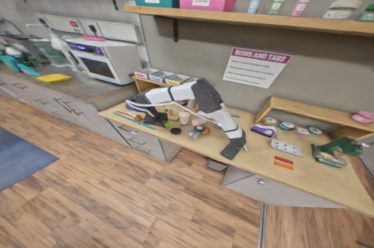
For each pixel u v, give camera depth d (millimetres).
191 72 823
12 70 869
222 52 652
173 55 776
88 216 875
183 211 948
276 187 619
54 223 830
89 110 796
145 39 764
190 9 453
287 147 637
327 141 711
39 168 1105
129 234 819
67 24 859
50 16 862
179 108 857
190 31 632
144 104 427
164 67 877
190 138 633
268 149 619
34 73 796
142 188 1054
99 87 775
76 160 1205
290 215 990
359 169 1423
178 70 850
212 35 609
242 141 493
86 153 1277
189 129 629
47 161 1162
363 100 578
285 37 513
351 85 552
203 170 1239
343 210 1055
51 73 887
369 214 425
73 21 795
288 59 563
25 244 744
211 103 346
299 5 367
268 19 378
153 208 947
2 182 990
